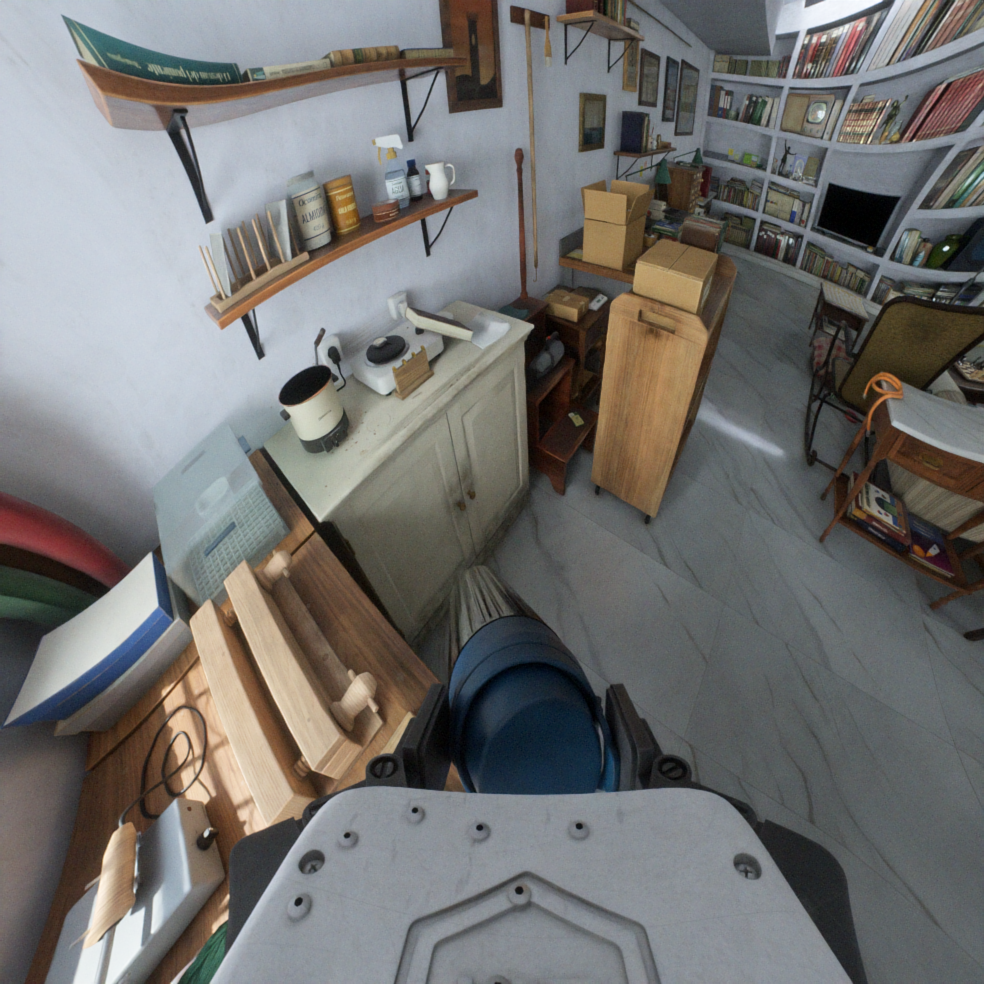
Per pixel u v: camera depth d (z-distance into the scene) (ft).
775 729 3.780
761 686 4.151
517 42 3.991
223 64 1.560
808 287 12.646
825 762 3.364
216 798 1.412
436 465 3.867
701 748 3.830
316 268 2.586
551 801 0.210
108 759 1.492
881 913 2.530
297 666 1.618
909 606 4.323
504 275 5.780
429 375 3.717
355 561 3.338
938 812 2.895
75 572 1.842
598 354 8.062
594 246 6.365
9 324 1.559
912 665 3.793
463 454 4.197
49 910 1.239
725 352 9.251
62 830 1.361
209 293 2.419
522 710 0.357
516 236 5.664
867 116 8.780
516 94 4.415
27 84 1.448
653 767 0.293
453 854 0.169
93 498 2.009
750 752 3.684
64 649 1.538
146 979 1.037
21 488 1.737
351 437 3.233
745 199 13.045
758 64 9.880
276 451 3.209
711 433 7.242
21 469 1.716
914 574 4.637
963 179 8.333
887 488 5.884
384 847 0.169
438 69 2.776
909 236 9.421
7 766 1.380
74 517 1.943
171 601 1.953
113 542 2.197
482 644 0.480
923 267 9.610
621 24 4.701
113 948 0.987
